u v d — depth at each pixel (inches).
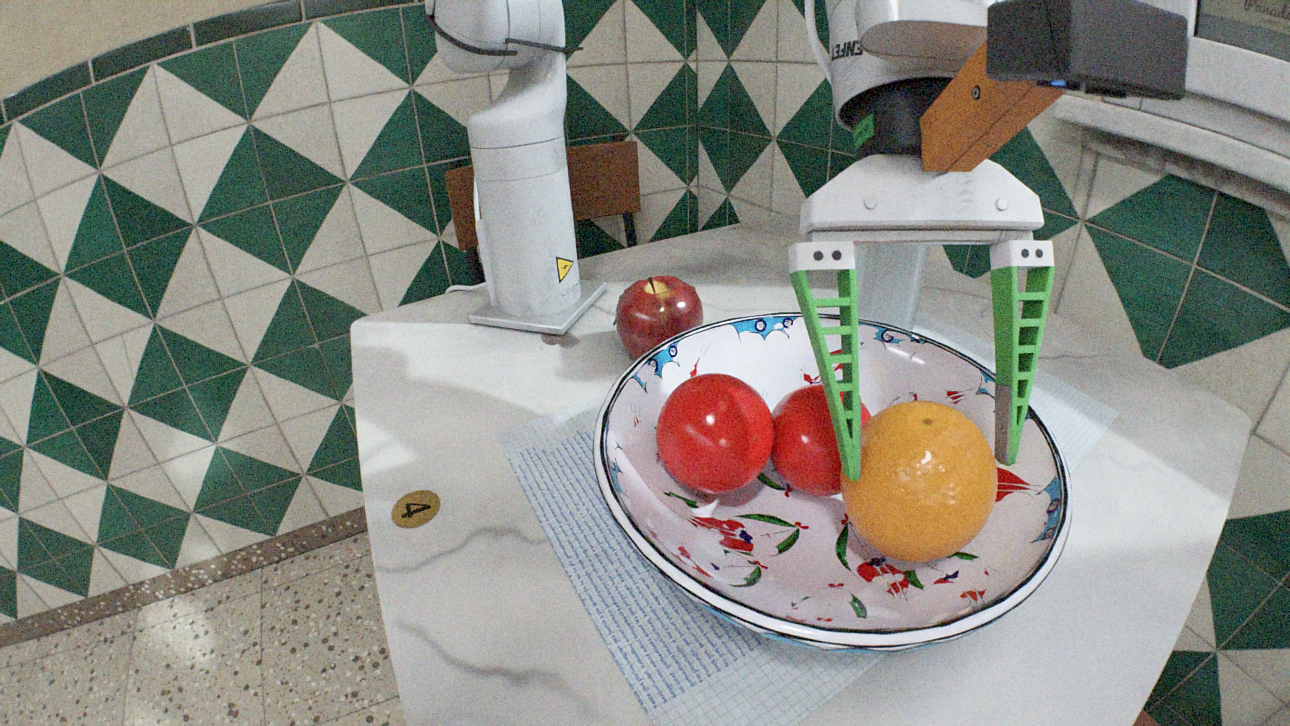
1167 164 16.32
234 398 35.32
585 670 9.04
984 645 8.78
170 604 36.74
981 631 9.06
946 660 8.65
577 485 13.31
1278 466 14.57
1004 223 8.23
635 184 41.13
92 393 28.07
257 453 38.09
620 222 47.38
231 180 29.26
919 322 20.20
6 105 16.98
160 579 36.27
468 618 9.97
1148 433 13.48
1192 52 14.22
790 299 22.28
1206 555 9.28
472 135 17.46
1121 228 19.66
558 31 16.34
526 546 11.64
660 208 48.88
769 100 37.88
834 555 10.58
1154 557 9.66
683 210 50.31
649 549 7.89
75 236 23.78
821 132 34.59
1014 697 7.73
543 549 11.57
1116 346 18.10
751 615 6.83
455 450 14.57
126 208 25.53
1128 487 11.73
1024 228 8.45
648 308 16.67
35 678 25.04
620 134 43.48
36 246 22.02
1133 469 12.27
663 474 11.43
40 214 21.53
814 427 10.82
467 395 16.92
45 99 18.88
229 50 25.49
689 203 50.31
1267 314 14.31
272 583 40.74
